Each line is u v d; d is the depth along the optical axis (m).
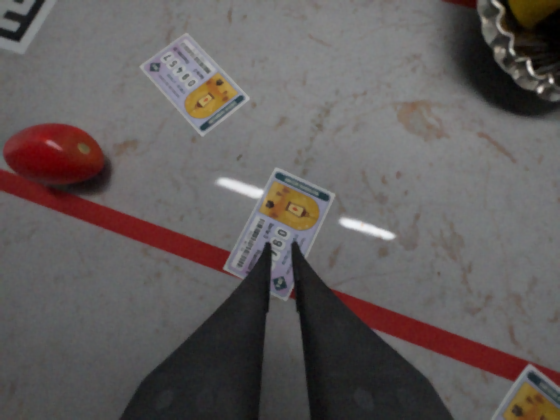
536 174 0.194
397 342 0.172
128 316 0.178
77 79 0.217
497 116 0.204
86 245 0.189
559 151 0.197
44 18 0.230
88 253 0.188
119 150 0.204
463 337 0.172
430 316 0.175
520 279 0.179
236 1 0.231
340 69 0.215
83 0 0.234
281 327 0.175
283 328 0.175
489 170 0.195
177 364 0.059
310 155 0.200
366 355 0.061
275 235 0.187
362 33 0.222
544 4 0.171
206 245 0.187
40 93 0.215
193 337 0.068
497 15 0.170
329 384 0.054
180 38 0.223
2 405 0.169
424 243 0.185
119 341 0.175
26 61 0.221
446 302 0.177
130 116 0.209
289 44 0.221
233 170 0.199
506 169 0.195
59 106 0.212
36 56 0.222
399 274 0.181
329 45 0.220
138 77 0.217
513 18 0.192
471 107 0.206
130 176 0.199
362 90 0.211
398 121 0.204
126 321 0.178
